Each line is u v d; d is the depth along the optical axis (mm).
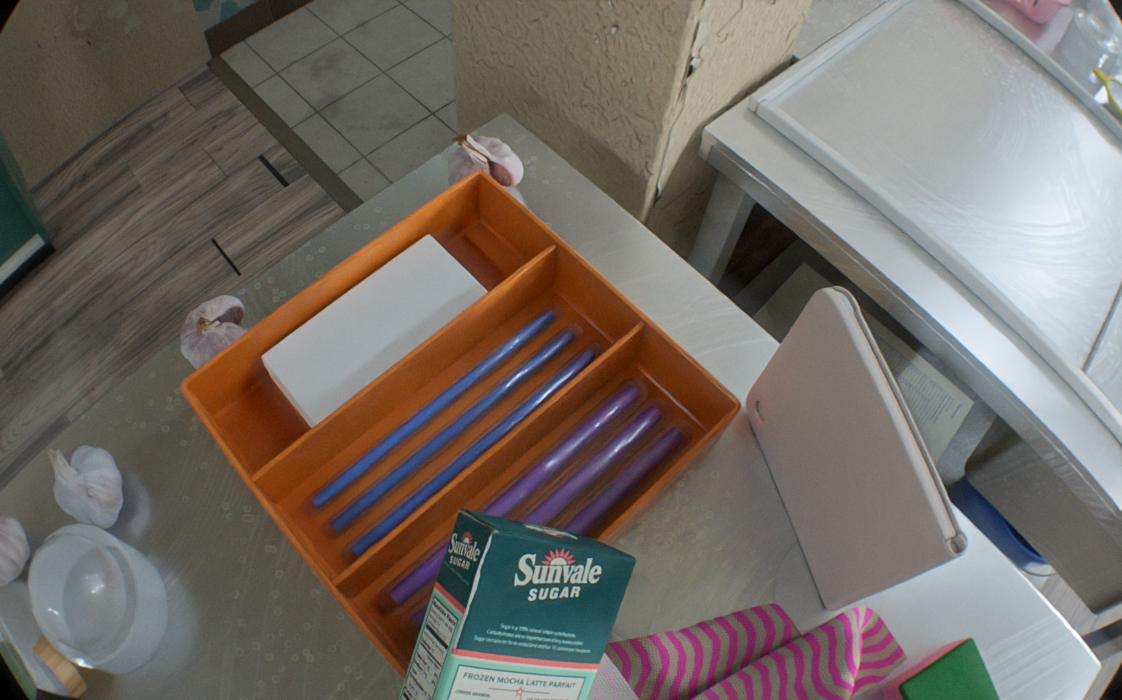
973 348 647
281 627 456
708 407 511
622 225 611
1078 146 791
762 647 461
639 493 507
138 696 422
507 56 826
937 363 1359
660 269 593
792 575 489
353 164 1712
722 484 517
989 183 743
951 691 422
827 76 796
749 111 761
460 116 1002
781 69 808
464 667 350
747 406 535
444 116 1791
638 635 468
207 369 473
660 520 503
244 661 443
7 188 1315
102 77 1624
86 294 1523
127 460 498
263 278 572
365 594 466
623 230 609
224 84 1825
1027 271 692
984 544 502
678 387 526
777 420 492
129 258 1571
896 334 1382
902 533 371
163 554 470
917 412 1309
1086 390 617
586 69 736
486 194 567
